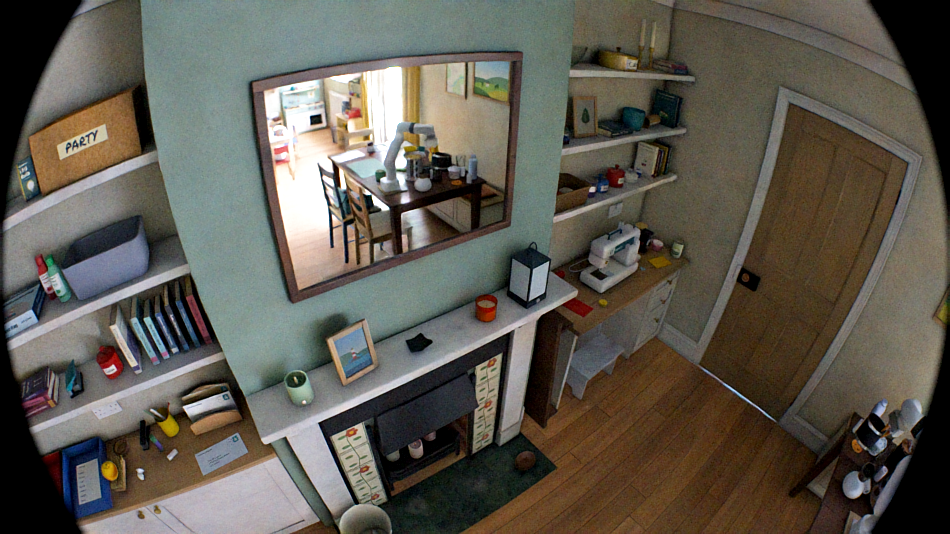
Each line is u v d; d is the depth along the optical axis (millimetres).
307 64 859
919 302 1296
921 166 1135
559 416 2513
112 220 953
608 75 1707
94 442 1103
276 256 1050
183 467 1187
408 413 1653
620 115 2252
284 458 1401
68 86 667
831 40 1335
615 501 1992
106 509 910
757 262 2249
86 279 798
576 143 1845
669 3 2031
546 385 2193
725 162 2238
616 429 2415
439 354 1390
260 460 1299
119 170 751
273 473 1410
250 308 1064
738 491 1930
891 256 1434
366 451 1660
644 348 3021
